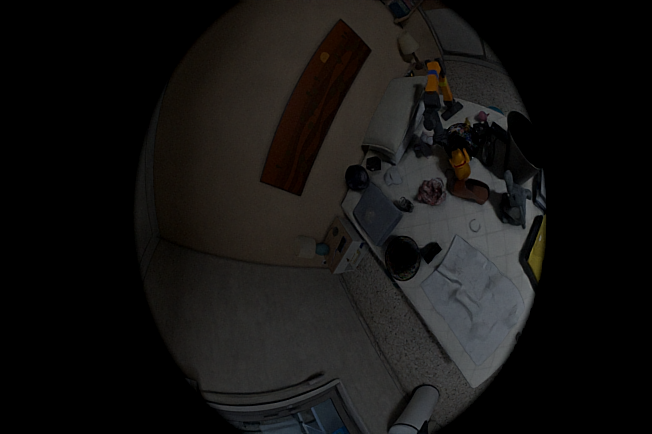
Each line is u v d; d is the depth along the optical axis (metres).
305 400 0.551
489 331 0.245
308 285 1.545
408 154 0.898
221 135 0.647
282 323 0.996
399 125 0.740
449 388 0.438
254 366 0.560
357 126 1.134
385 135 0.820
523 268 0.179
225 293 0.841
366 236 1.094
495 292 0.296
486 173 0.437
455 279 0.487
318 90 0.812
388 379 0.891
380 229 0.899
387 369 0.994
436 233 0.661
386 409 0.573
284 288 1.316
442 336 0.466
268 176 0.967
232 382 0.353
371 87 0.978
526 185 0.199
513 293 0.200
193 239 0.803
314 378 0.692
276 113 0.788
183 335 0.297
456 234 0.560
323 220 1.504
